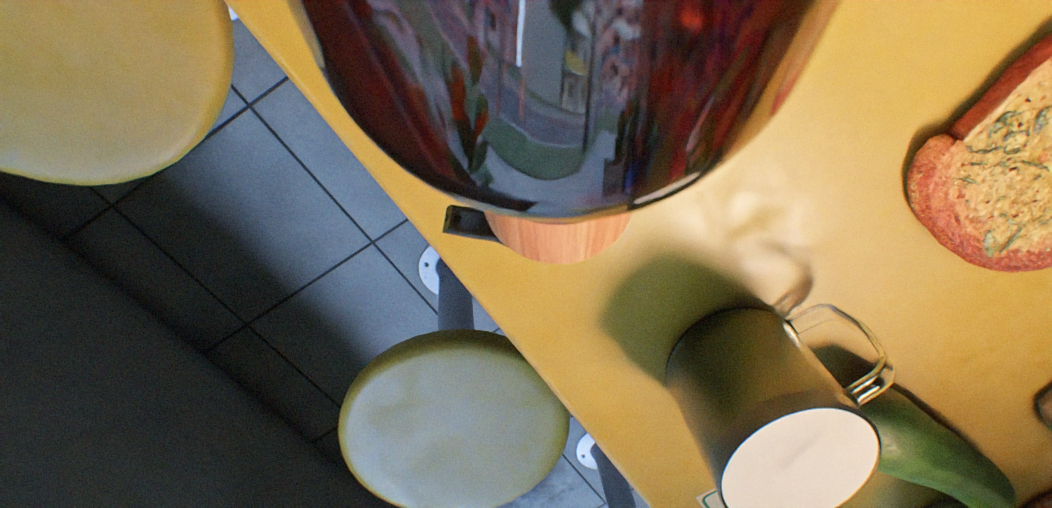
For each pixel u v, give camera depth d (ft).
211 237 3.632
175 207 3.521
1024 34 1.048
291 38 0.911
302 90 0.952
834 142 1.098
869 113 1.080
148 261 3.656
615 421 1.358
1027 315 1.350
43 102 1.837
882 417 1.222
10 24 1.749
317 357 4.122
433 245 1.104
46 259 3.387
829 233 1.189
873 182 1.147
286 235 3.682
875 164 1.130
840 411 0.988
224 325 3.921
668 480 1.469
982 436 1.524
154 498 3.170
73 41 1.774
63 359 3.156
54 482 2.830
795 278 1.230
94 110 1.858
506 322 1.197
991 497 1.437
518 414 2.635
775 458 1.017
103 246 3.581
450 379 2.499
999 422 1.505
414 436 2.625
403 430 2.600
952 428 1.499
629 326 1.238
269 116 3.345
